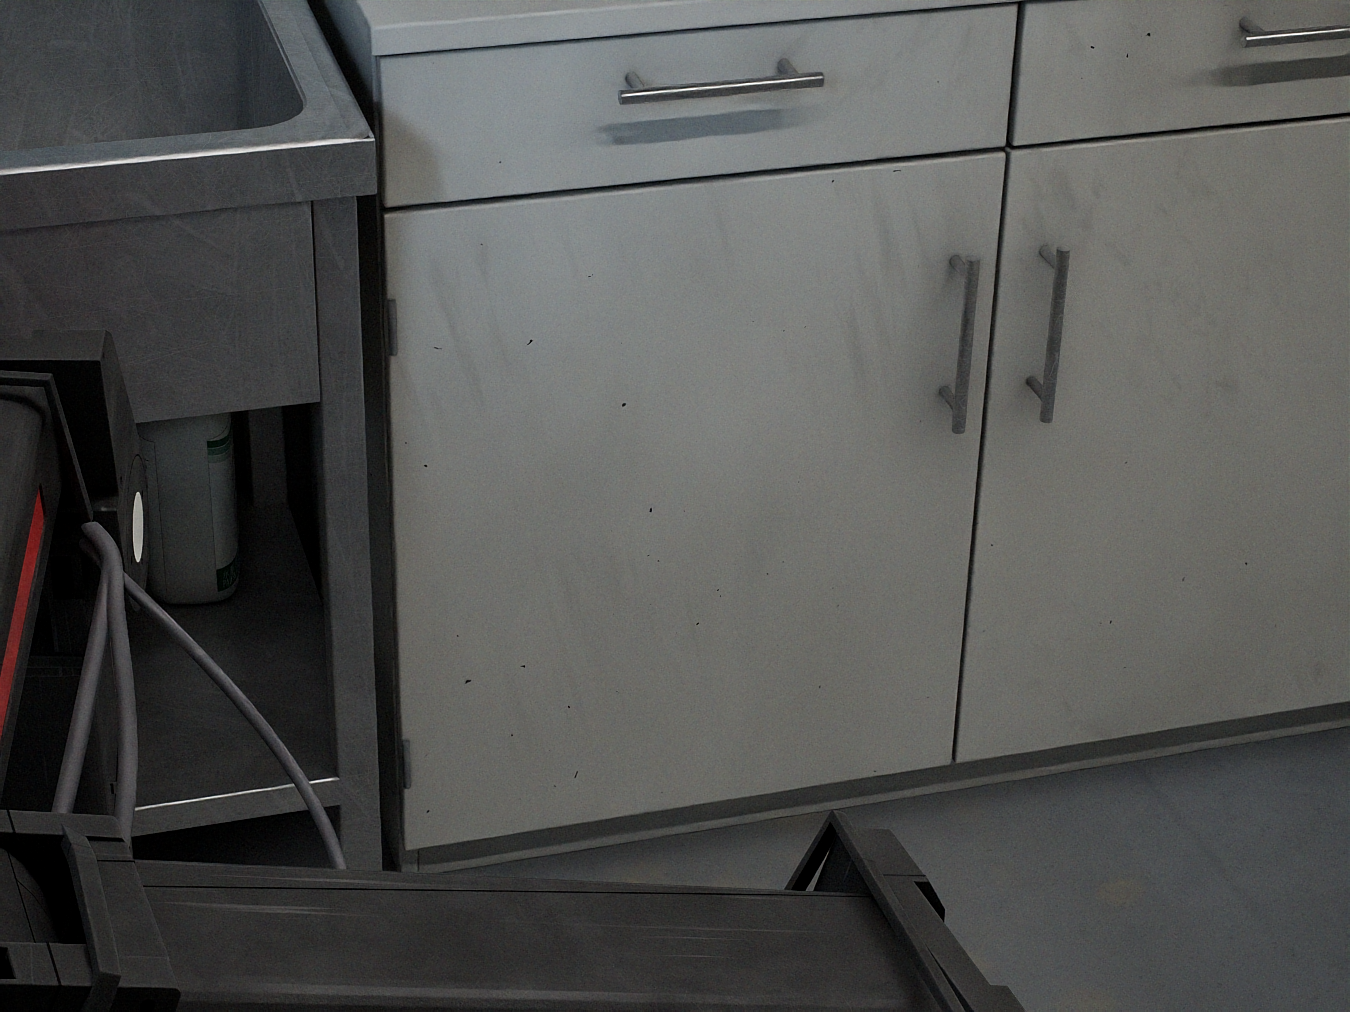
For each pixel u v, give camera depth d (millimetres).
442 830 2552
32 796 952
